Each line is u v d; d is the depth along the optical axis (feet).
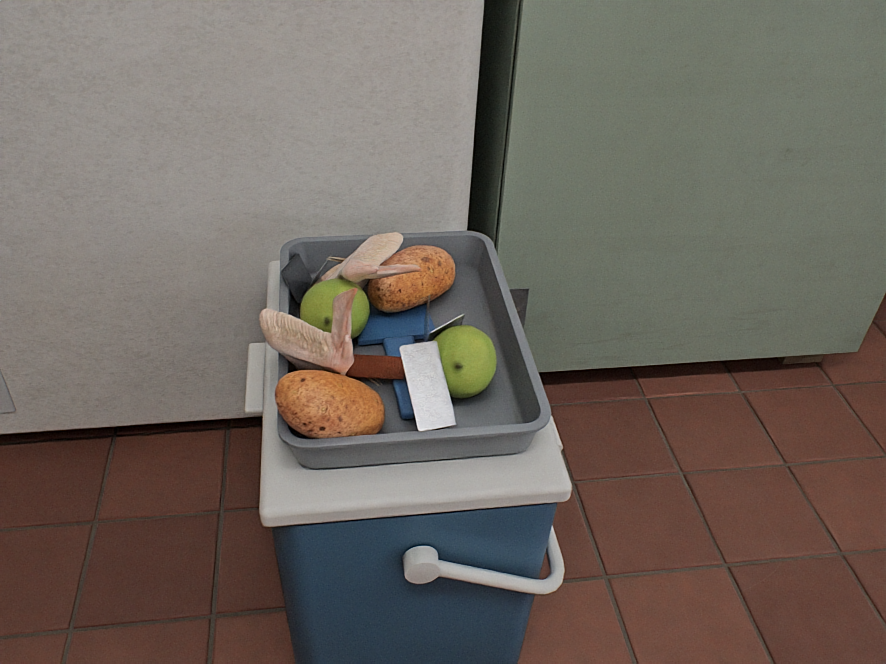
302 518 2.188
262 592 3.189
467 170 3.115
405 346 2.315
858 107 3.295
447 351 2.364
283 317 2.293
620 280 3.691
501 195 3.353
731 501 3.641
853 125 3.346
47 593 3.148
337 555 2.332
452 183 3.108
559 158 3.252
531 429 2.229
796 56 3.116
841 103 3.273
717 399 4.158
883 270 3.876
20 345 3.299
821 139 3.367
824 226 3.658
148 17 2.578
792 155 3.396
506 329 2.645
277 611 3.139
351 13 2.657
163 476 3.621
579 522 3.516
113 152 2.842
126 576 3.221
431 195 3.126
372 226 3.177
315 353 2.256
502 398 2.517
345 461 2.250
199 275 3.208
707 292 3.809
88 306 3.227
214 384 3.572
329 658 2.696
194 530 3.404
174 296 3.254
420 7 2.676
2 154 2.791
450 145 3.005
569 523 3.509
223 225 3.083
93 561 3.267
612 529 3.495
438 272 2.767
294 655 2.777
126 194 2.948
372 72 2.791
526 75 3.013
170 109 2.774
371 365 2.539
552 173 3.291
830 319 4.034
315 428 2.136
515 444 2.299
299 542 2.272
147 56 2.653
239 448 3.767
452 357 2.356
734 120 3.254
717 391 4.211
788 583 3.320
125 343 3.366
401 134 2.950
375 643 2.675
